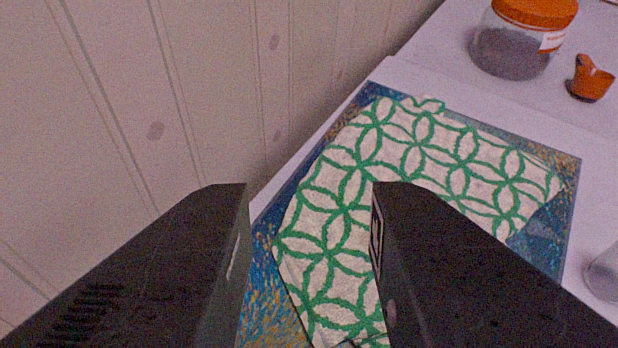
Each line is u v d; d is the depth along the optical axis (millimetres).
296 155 427
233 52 287
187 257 83
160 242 89
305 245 338
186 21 235
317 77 430
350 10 425
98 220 247
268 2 295
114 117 222
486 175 378
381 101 406
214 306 74
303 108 435
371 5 468
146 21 211
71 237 234
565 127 470
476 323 66
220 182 355
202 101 282
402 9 575
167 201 300
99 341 64
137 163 254
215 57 272
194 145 297
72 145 207
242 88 317
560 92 546
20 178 190
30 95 176
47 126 190
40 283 230
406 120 406
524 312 68
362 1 441
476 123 466
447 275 77
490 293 72
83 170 220
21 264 212
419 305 70
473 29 648
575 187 407
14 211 195
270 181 404
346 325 291
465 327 65
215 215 99
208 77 276
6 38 158
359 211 359
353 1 421
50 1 166
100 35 192
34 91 177
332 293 310
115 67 208
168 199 300
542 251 357
